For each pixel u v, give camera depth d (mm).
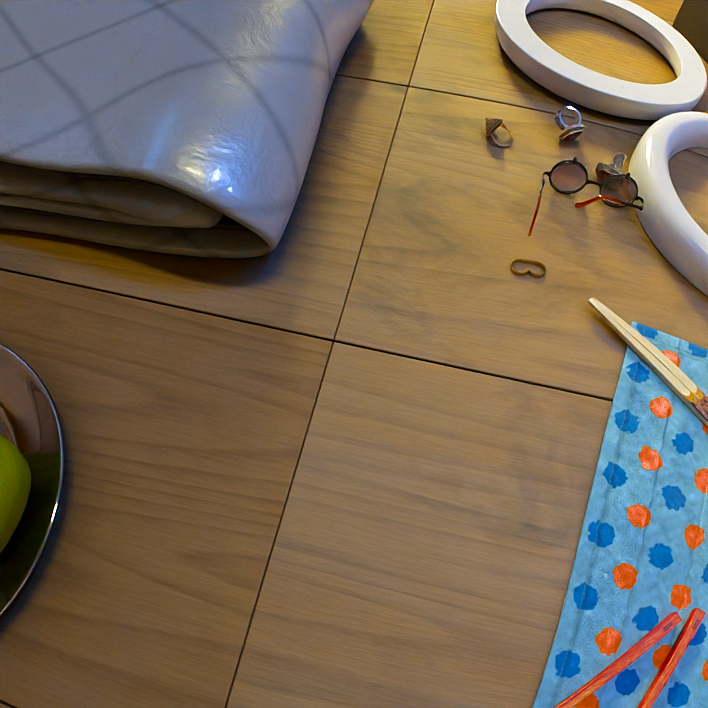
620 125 522
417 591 334
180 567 339
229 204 369
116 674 311
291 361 404
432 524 352
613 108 511
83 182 413
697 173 497
